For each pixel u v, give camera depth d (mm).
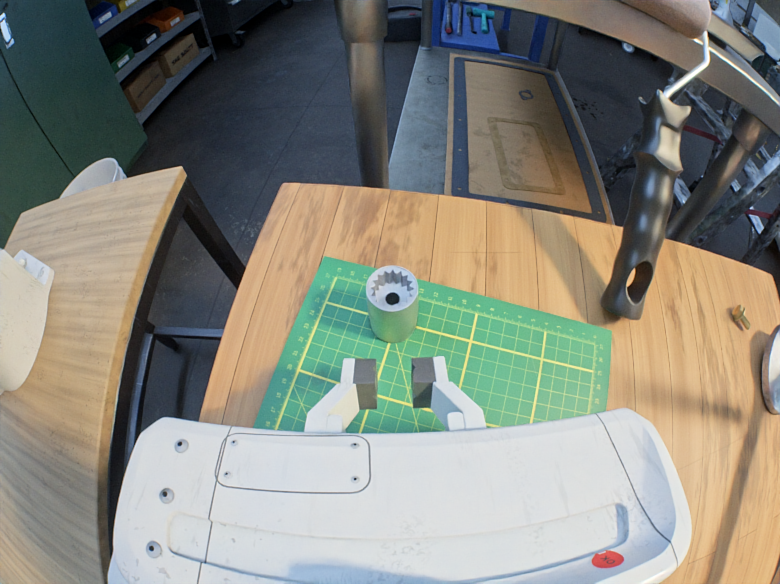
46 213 320
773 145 1650
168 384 826
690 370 205
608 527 75
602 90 1512
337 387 139
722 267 249
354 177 1146
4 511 127
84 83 802
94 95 887
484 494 90
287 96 1432
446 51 1107
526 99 937
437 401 143
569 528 78
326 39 1771
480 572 71
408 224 271
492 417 201
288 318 237
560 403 202
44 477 165
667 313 229
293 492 91
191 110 1466
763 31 1621
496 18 2005
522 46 1730
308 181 1145
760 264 970
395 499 90
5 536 109
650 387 203
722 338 215
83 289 255
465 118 874
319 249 262
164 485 87
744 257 817
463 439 108
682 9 119
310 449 105
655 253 189
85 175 768
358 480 95
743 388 190
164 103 1560
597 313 232
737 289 237
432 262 254
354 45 286
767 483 138
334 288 244
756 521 123
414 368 151
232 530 80
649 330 224
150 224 287
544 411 200
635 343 220
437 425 200
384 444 107
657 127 165
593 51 1827
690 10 115
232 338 230
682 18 126
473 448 104
